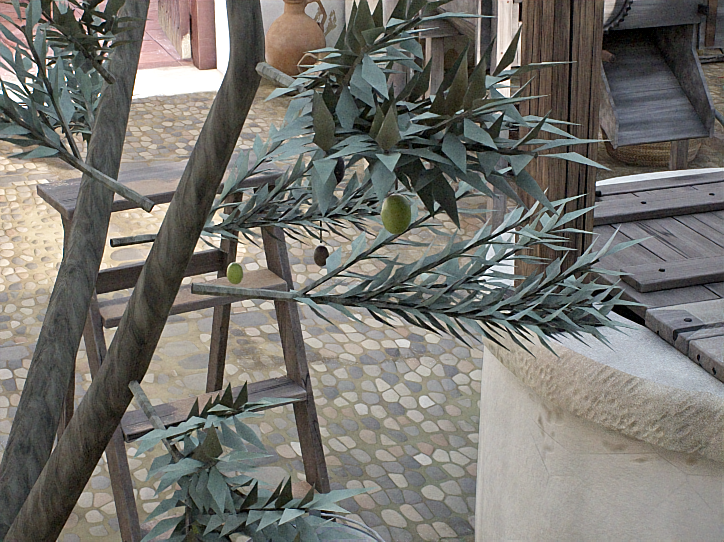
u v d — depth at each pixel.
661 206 3.041
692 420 2.378
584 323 1.299
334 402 4.248
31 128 1.148
